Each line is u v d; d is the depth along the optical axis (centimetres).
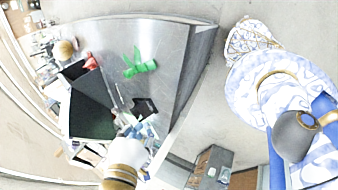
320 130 6.7
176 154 383.5
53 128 263.7
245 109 32.9
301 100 11.7
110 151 16.2
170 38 20.2
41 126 178.3
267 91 20.1
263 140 136.5
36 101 245.8
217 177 157.2
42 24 177.3
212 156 191.4
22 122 100.4
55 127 291.6
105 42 30.5
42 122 201.7
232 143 181.5
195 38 25.1
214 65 113.5
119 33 25.3
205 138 213.8
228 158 187.3
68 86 31.6
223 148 205.6
